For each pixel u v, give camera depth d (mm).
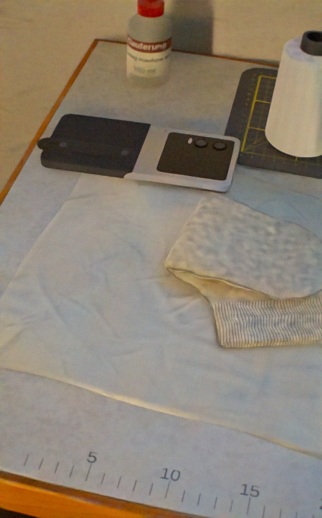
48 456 487
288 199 676
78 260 614
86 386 527
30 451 489
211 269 587
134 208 660
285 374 540
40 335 558
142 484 476
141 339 559
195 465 487
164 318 574
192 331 566
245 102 780
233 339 552
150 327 567
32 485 472
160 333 563
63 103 773
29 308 576
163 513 462
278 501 469
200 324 571
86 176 689
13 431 500
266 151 721
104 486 474
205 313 579
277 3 807
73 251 621
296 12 809
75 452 491
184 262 591
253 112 767
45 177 687
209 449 496
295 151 704
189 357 549
